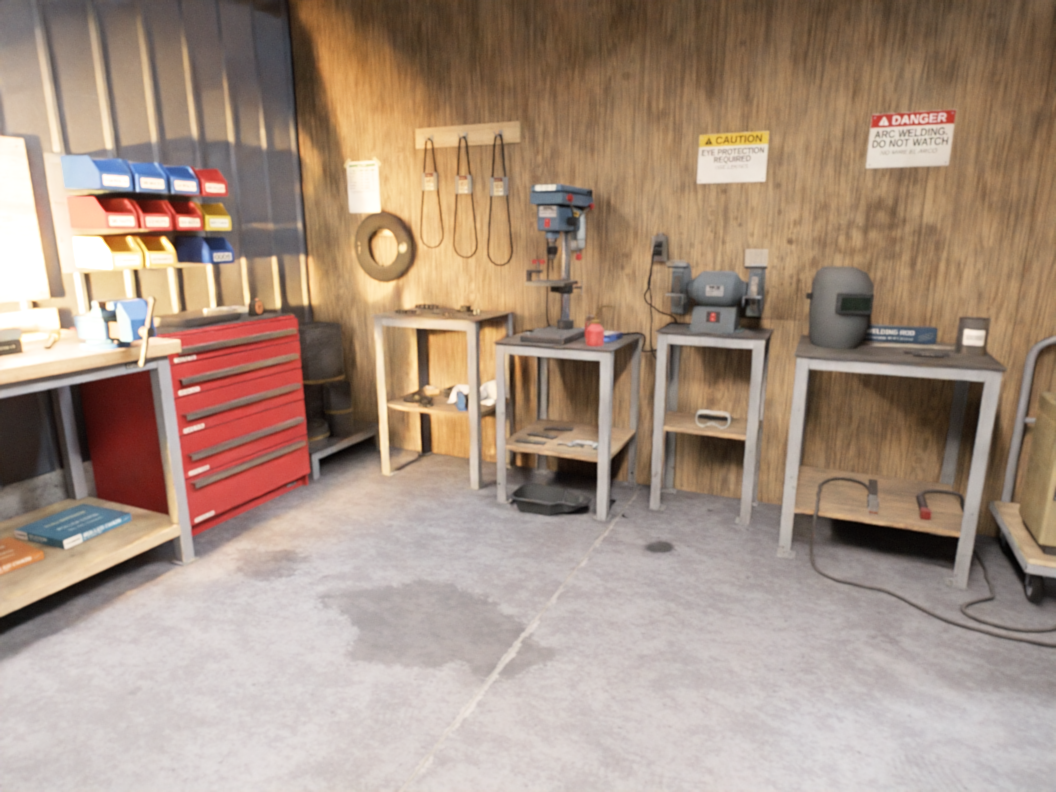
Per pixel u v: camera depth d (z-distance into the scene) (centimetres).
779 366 313.9
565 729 179.2
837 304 257.5
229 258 330.2
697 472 341.3
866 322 262.9
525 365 368.2
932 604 239.4
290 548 283.1
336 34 371.8
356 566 267.7
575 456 309.0
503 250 358.7
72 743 174.6
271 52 374.6
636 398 340.1
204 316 292.1
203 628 225.6
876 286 290.4
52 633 222.9
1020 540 244.3
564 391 362.0
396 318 344.6
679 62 303.2
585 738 175.9
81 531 251.7
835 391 306.3
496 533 296.9
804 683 197.4
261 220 379.6
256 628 225.6
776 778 162.9
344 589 250.3
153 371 251.7
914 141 273.3
